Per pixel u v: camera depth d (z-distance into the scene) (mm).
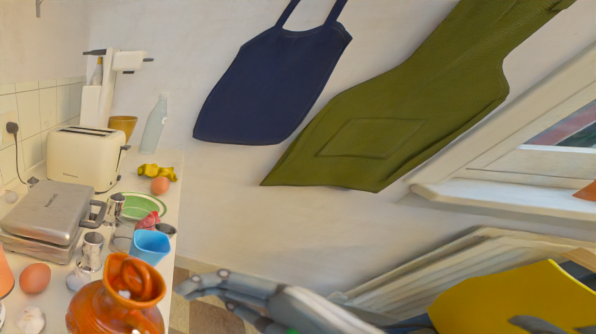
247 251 1253
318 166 842
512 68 574
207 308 1282
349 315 136
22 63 620
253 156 949
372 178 797
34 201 462
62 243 382
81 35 868
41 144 860
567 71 537
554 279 515
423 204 802
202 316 1242
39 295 393
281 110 788
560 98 566
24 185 773
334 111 734
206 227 1271
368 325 131
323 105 763
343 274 1100
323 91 743
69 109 982
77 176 684
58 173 725
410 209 836
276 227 1097
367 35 637
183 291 205
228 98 828
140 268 185
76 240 441
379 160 759
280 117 800
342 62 687
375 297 1018
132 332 225
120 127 941
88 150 606
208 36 779
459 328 642
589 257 609
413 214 841
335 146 786
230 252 1307
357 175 811
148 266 218
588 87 541
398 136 706
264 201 1045
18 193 726
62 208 435
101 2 847
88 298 262
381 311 1047
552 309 507
